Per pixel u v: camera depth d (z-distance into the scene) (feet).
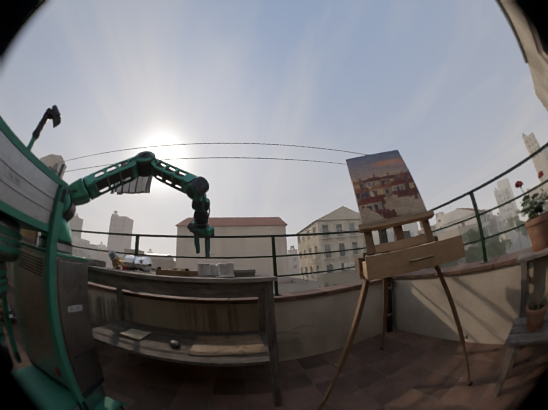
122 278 2.063
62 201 0.915
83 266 1.301
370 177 2.568
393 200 2.236
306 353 3.647
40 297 0.563
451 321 2.312
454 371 1.136
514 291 0.983
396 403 1.174
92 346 0.970
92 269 1.894
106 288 3.114
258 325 3.753
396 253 1.497
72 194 1.311
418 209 2.011
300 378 2.621
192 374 2.552
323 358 3.391
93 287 2.984
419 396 1.079
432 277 3.226
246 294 2.411
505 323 0.916
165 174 2.286
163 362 2.756
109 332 1.948
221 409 1.572
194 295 2.260
